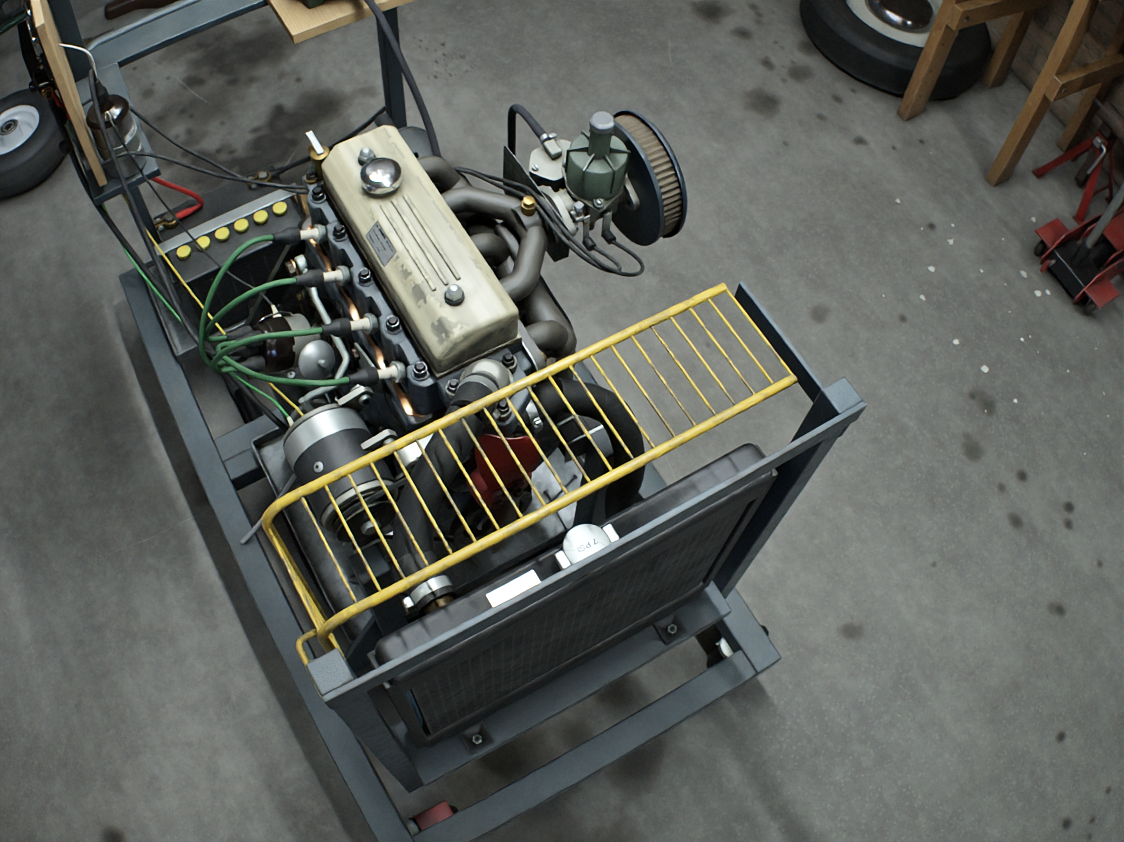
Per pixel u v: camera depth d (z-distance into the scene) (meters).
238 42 2.436
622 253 2.156
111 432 1.900
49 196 2.179
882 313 2.121
